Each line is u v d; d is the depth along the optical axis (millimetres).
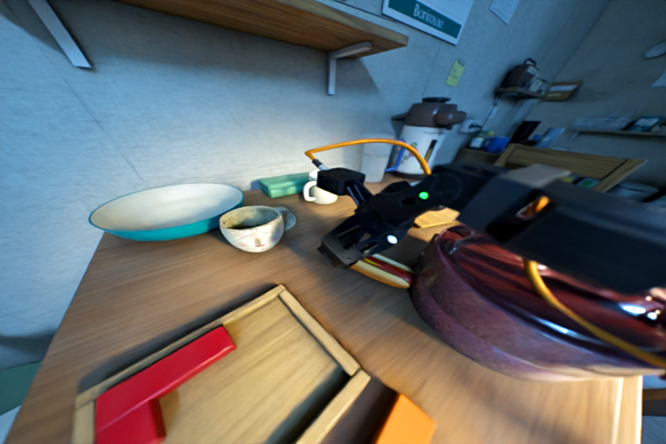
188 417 140
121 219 343
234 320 202
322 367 172
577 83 1893
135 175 415
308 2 274
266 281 260
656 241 65
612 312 135
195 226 296
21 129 303
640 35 1573
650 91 1631
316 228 385
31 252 404
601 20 1676
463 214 122
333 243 187
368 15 341
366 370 174
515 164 969
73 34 276
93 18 277
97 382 159
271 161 561
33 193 353
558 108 2050
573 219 77
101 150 364
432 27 557
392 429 133
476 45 699
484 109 1013
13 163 320
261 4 265
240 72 399
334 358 174
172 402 147
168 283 250
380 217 200
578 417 152
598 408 158
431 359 185
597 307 138
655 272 68
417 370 176
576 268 82
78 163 359
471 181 118
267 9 277
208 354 165
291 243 337
